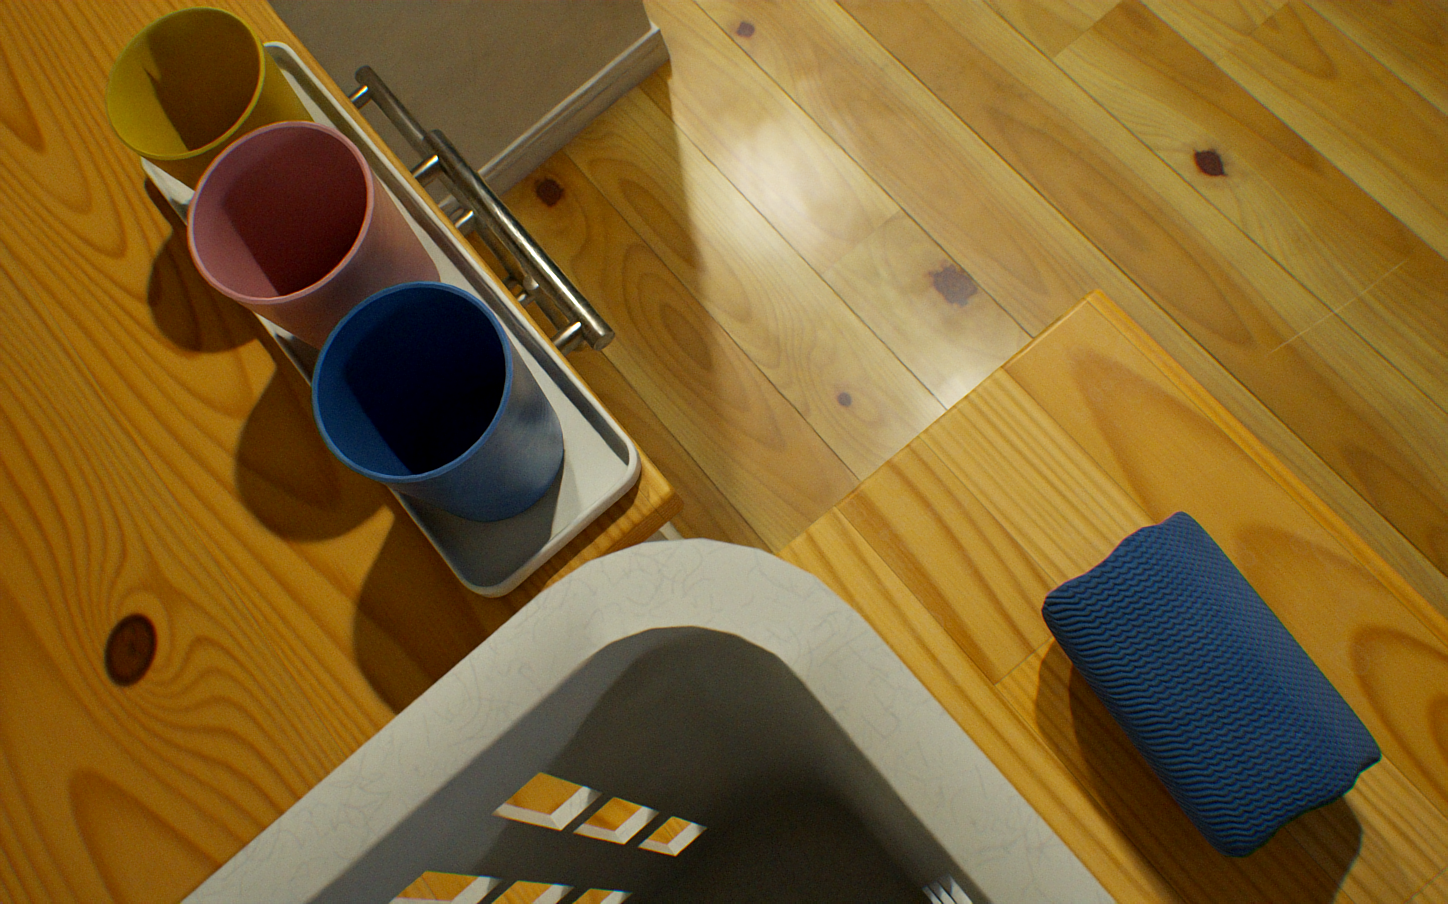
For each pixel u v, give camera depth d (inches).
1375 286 51.82
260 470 21.15
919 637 18.55
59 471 21.83
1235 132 54.56
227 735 20.05
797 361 55.39
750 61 59.63
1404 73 53.93
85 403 22.09
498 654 10.21
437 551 19.75
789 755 15.01
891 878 17.54
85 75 23.96
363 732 19.67
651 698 11.63
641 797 13.86
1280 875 16.92
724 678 11.62
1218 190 54.03
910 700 9.55
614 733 11.73
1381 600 17.57
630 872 16.02
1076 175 55.33
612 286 57.89
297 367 21.00
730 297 56.73
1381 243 52.23
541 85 56.47
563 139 59.96
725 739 14.01
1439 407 50.18
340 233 21.15
